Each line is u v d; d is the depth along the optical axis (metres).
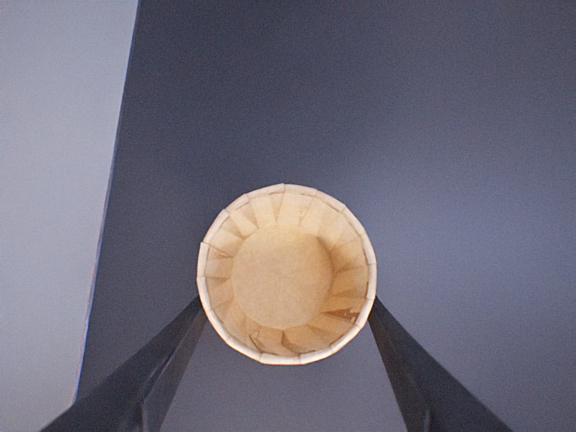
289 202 0.163
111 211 0.189
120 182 0.193
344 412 0.175
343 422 0.174
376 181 0.201
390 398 0.178
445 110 0.214
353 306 0.151
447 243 0.196
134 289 0.181
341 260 0.175
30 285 0.134
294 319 0.183
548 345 0.188
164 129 0.200
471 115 0.214
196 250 0.187
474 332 0.187
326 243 0.186
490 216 0.201
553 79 0.223
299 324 0.182
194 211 0.192
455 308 0.189
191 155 0.198
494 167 0.208
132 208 0.190
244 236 0.185
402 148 0.207
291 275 0.187
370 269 0.146
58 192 0.148
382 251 0.193
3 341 0.122
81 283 0.170
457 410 0.086
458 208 0.201
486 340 0.186
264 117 0.206
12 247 0.123
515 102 0.218
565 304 0.193
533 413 0.180
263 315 0.182
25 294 0.131
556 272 0.196
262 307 0.183
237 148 0.201
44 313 0.143
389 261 0.192
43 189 0.138
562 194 0.207
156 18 0.215
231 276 0.185
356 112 0.210
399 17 0.226
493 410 0.179
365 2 0.226
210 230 0.144
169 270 0.184
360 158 0.204
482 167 0.207
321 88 0.212
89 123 0.169
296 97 0.209
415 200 0.200
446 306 0.189
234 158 0.199
